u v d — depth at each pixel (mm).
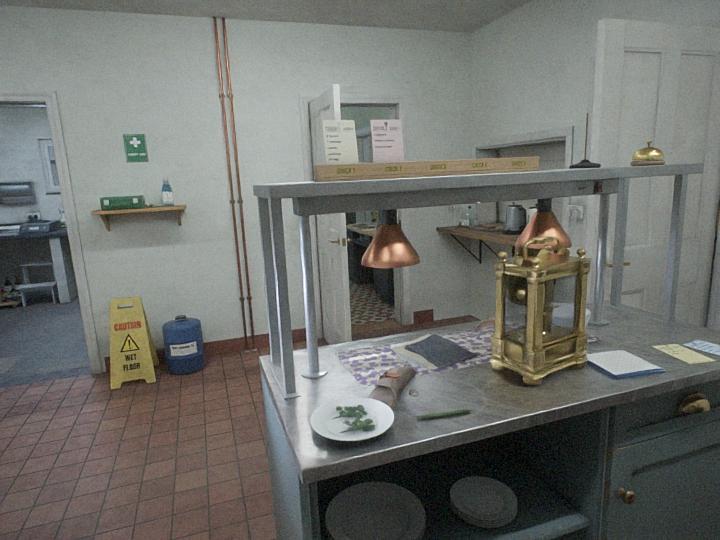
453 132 4222
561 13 3131
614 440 1115
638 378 1099
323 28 3698
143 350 3384
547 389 1066
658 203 2182
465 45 4111
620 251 1616
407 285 4326
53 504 2126
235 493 2143
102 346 3584
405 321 4391
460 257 4477
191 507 2064
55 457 2498
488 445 1523
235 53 3523
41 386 3410
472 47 4121
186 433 2677
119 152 3390
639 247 2197
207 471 2316
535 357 1067
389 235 1175
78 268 3426
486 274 4291
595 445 1143
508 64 3692
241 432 2661
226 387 3251
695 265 2336
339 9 3384
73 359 3919
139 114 3388
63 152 3260
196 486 2205
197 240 3672
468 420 949
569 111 3156
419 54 3990
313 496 898
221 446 2529
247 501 2086
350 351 1349
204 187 3620
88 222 3405
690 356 1206
